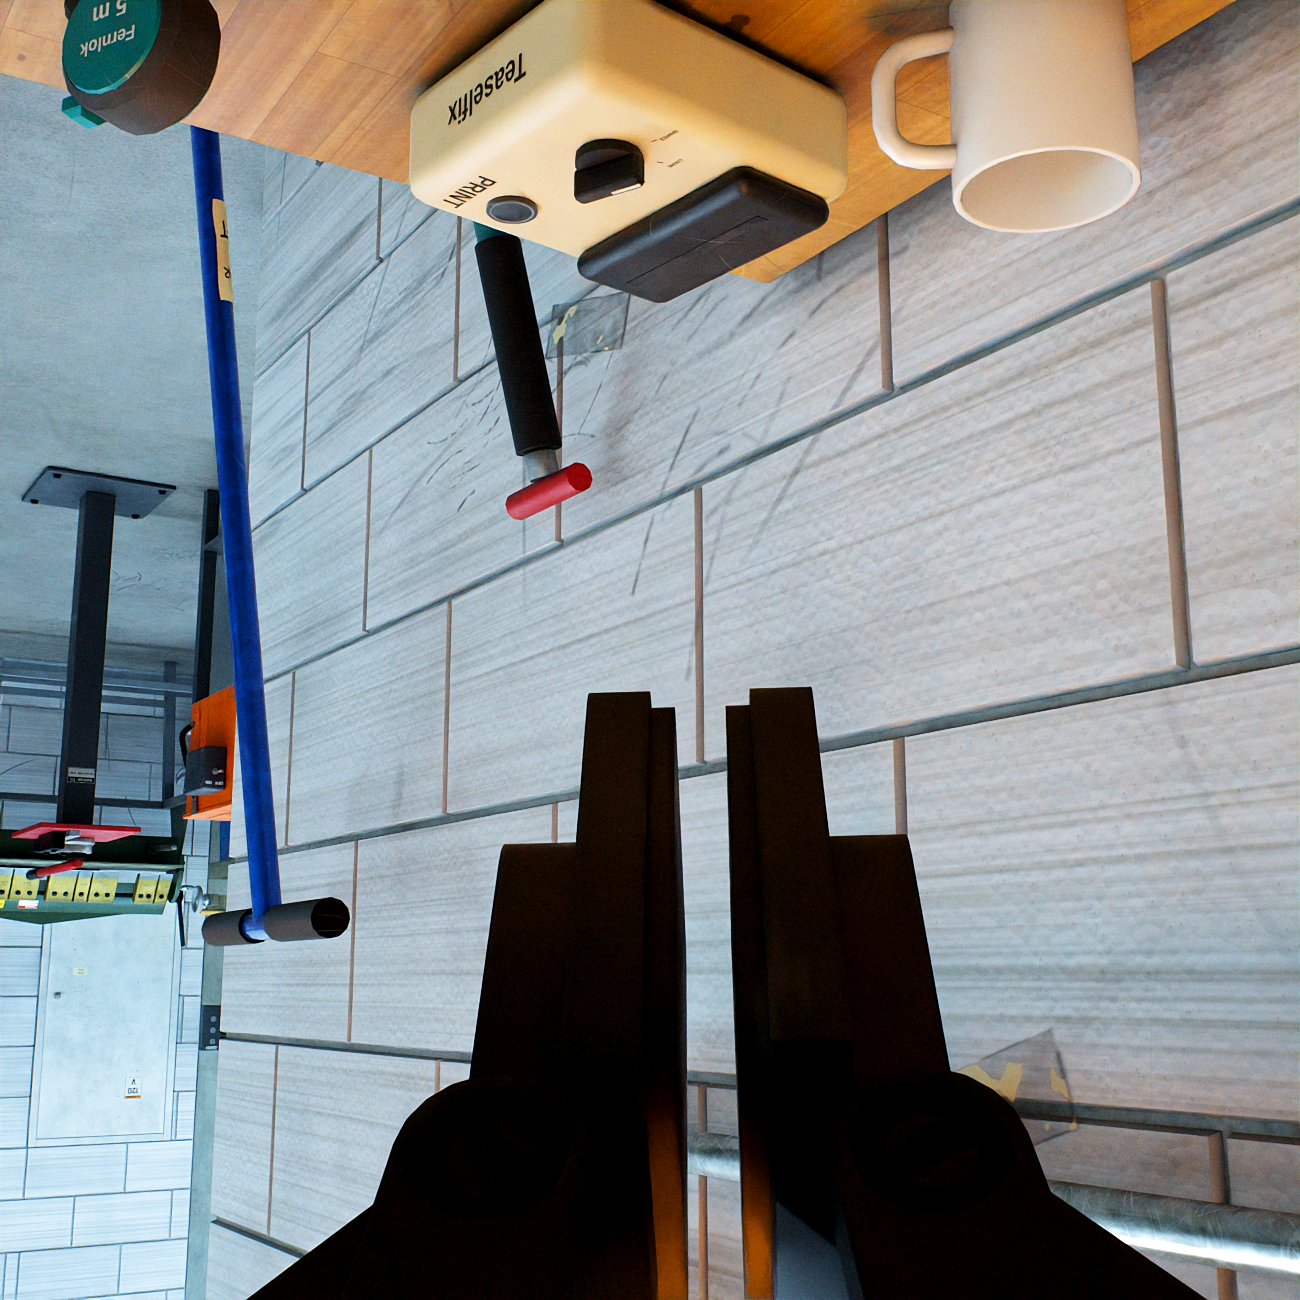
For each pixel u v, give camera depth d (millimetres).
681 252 822
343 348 1759
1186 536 752
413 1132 98
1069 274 835
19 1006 6635
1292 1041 676
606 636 1203
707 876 1056
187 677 7237
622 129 731
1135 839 758
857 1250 90
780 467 1036
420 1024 1405
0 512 4722
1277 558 708
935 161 718
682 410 1145
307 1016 1635
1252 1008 694
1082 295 827
